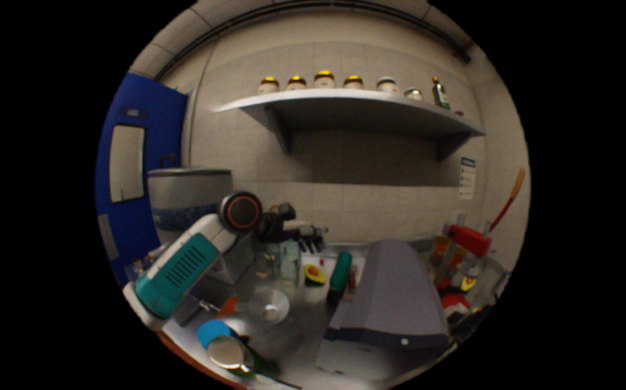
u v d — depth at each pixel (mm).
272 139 581
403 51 429
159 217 206
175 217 228
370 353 61
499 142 262
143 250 312
